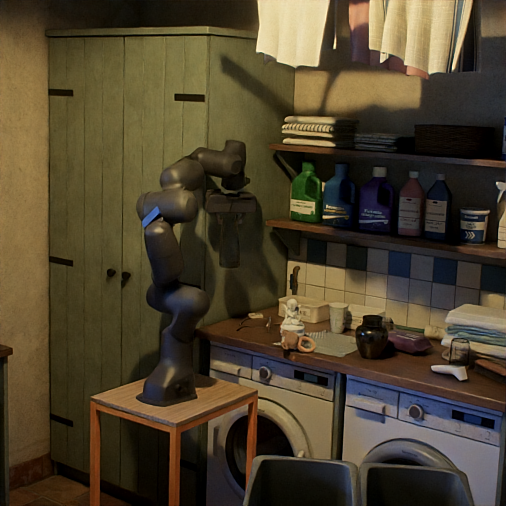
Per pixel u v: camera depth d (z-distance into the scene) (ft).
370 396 10.780
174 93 12.027
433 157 11.190
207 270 12.176
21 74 13.173
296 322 11.285
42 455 14.399
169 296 10.335
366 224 12.141
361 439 10.941
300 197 12.742
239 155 11.277
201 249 12.050
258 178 12.809
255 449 11.008
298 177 12.783
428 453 10.280
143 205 10.167
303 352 11.135
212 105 11.828
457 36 8.039
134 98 12.477
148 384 10.356
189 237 12.154
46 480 14.353
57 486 14.150
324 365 10.886
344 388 11.065
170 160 12.203
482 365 10.445
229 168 11.062
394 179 12.415
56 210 13.707
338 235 12.152
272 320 12.646
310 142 12.347
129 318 13.021
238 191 12.488
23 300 13.727
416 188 11.688
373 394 10.751
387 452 10.558
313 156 13.168
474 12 8.058
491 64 11.409
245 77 12.293
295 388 11.437
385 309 12.701
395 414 10.600
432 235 11.587
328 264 13.191
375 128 12.504
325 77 12.896
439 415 10.255
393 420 10.641
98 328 13.441
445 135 11.136
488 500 10.021
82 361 13.738
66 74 13.241
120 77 12.592
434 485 7.980
